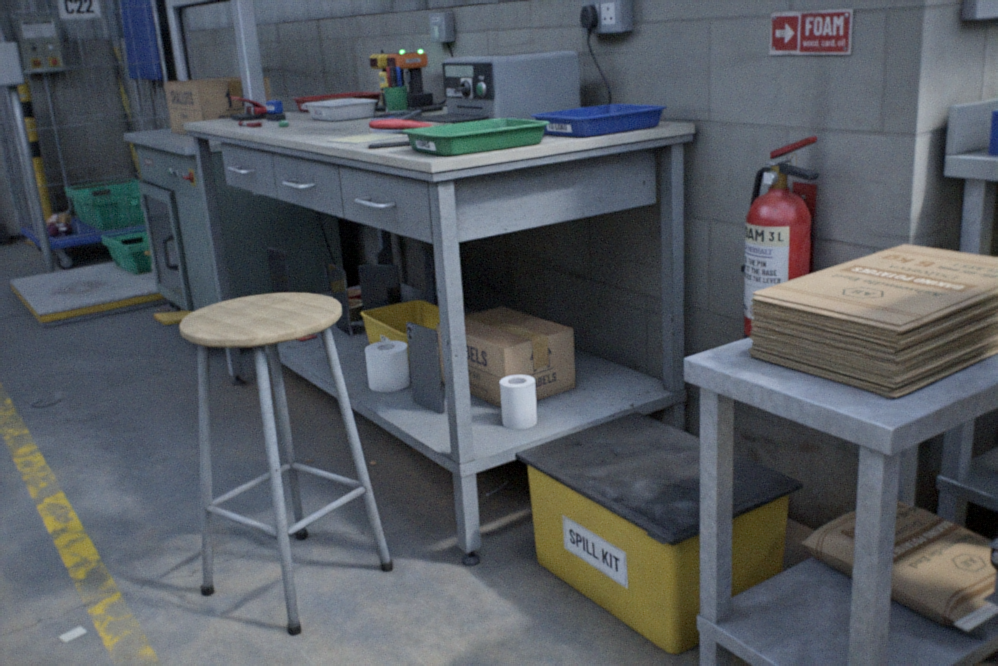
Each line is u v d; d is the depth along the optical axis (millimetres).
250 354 3731
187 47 4106
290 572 1947
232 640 1962
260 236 3650
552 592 2057
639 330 2598
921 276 1544
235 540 2353
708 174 2267
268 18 4389
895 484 1328
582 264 2744
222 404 3237
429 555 2231
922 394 1358
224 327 1884
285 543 1933
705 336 2392
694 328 2419
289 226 3705
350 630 1970
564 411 2346
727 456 1584
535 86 2357
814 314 1424
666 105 2332
